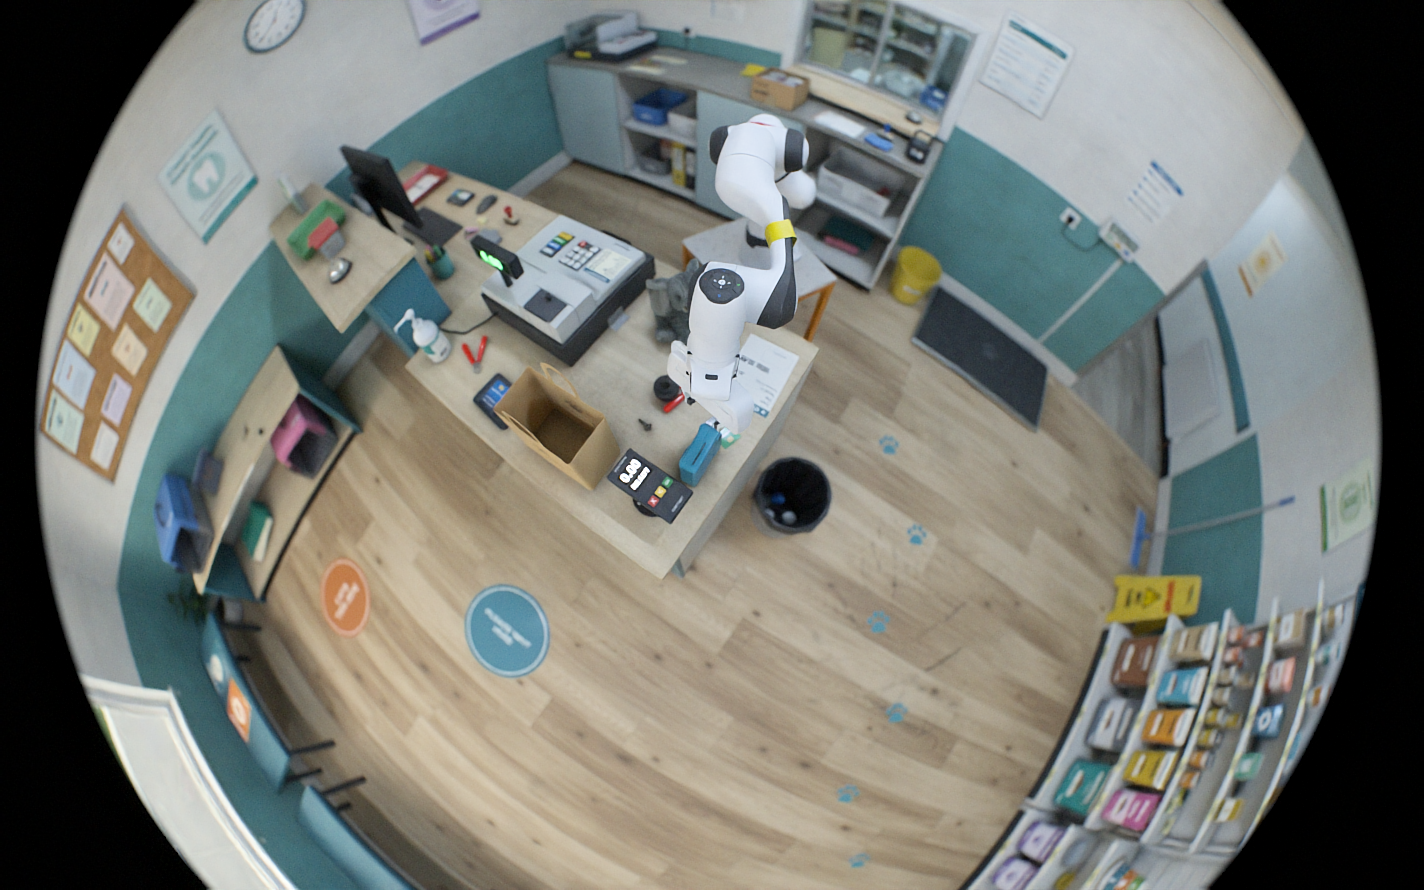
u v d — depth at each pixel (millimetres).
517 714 1429
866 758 1405
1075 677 1478
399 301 983
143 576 641
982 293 2100
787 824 1290
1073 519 1800
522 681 1485
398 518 1690
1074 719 1344
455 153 1791
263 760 751
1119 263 1302
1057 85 901
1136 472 1917
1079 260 1488
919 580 1693
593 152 2354
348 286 857
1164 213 922
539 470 1033
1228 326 1348
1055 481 1876
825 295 1477
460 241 1320
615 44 1595
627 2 1592
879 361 2074
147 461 697
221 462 1131
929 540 1757
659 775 1372
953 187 1705
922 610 1644
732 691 1519
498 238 1298
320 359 1730
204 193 587
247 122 596
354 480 1737
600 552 1700
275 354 1368
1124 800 667
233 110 481
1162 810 416
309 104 838
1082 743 1221
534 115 2061
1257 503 849
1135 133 780
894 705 1492
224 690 831
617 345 1167
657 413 1098
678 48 1788
